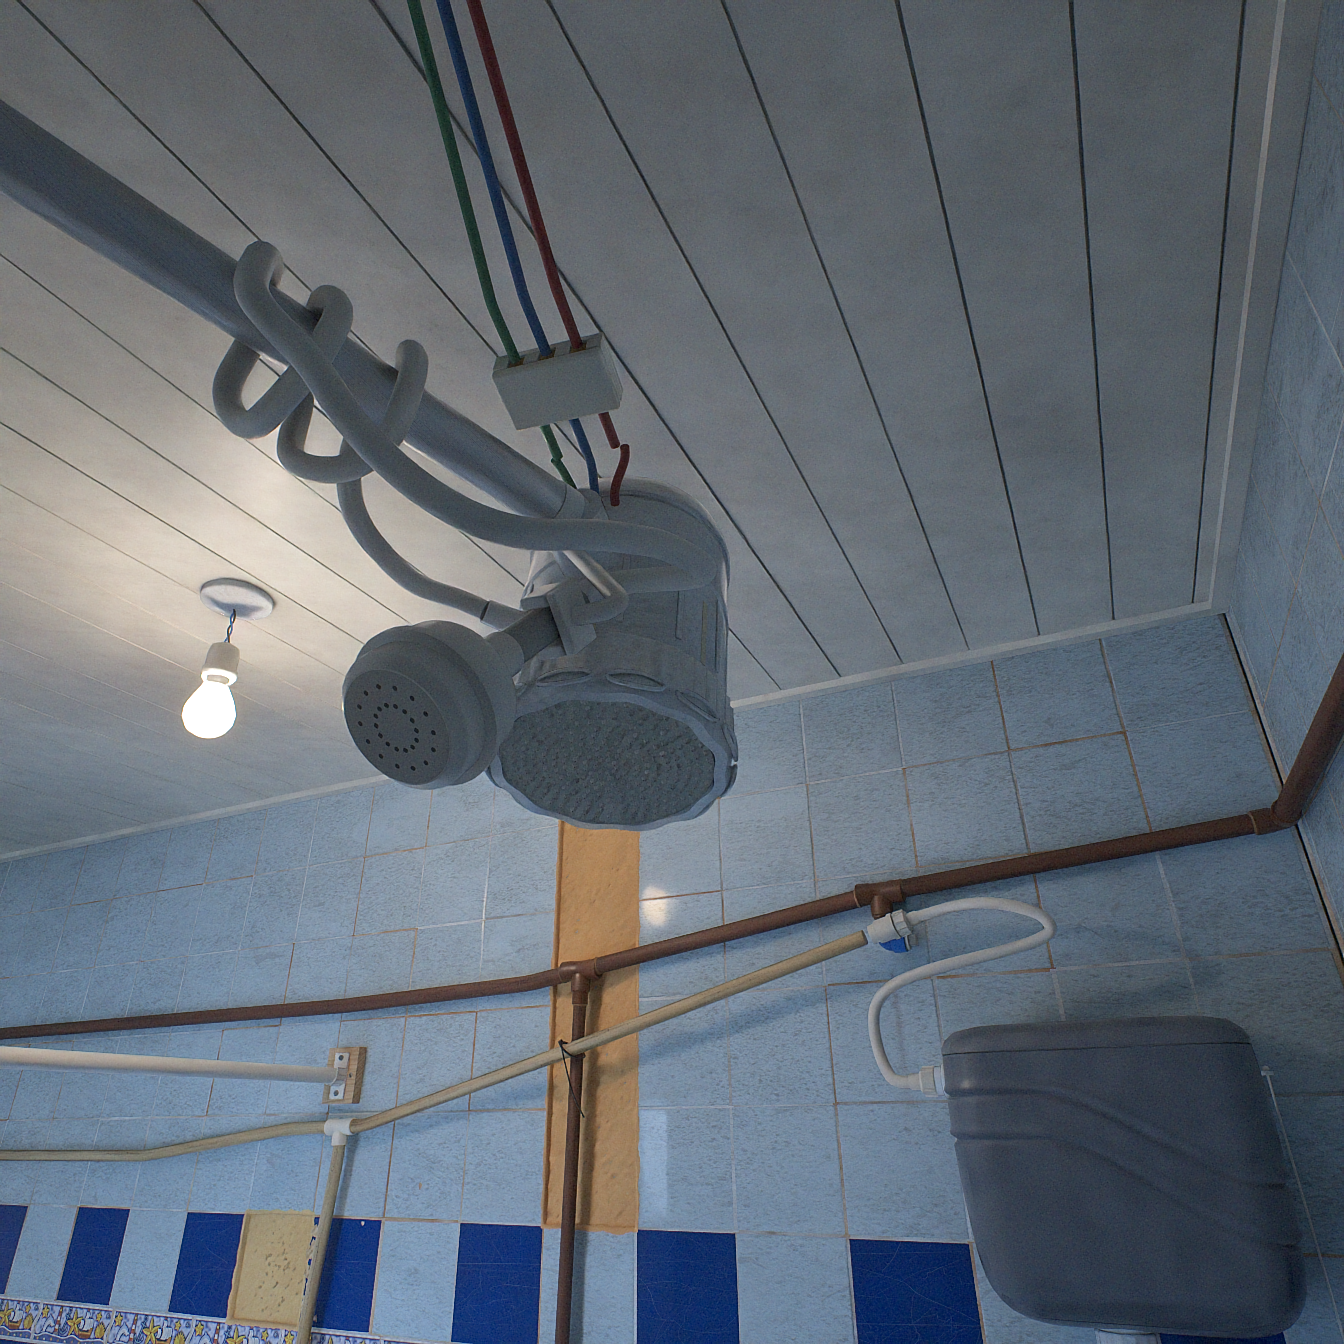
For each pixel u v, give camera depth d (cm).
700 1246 119.9
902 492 101.1
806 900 132.7
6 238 71.2
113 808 197.1
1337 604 78.6
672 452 94.5
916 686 138.8
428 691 22.3
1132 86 61.5
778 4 56.8
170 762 172.6
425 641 23.0
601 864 151.8
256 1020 170.9
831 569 114.9
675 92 61.7
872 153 65.6
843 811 135.8
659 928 141.4
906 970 122.5
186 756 170.2
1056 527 107.1
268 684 142.8
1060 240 72.2
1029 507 103.6
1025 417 90.3
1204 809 114.5
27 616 123.3
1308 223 66.2
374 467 23.4
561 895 152.8
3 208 68.9
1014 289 76.4
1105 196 68.8
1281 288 74.7
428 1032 152.6
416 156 65.4
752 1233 117.8
